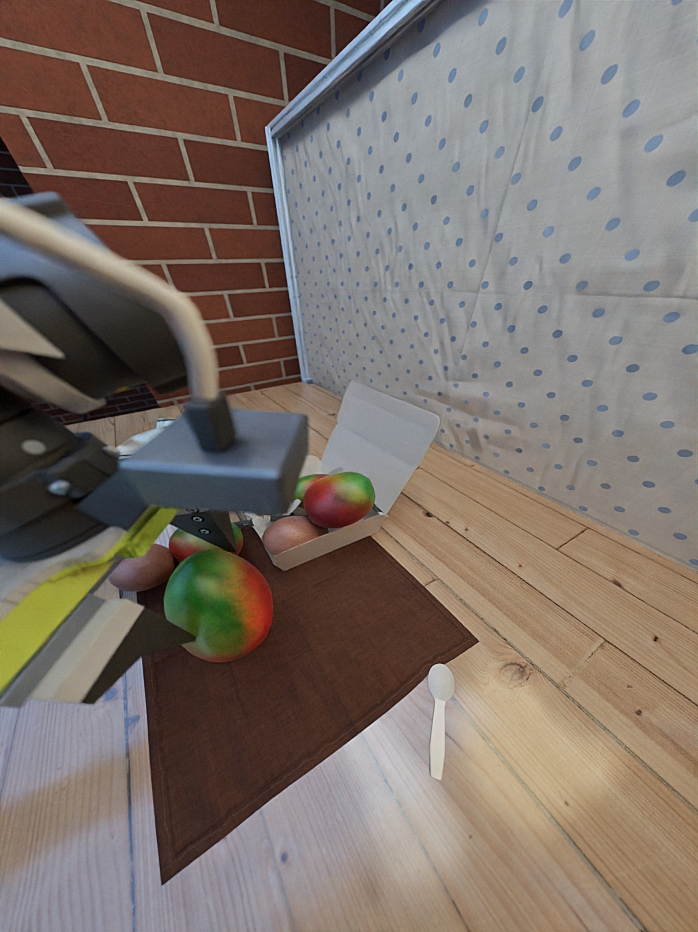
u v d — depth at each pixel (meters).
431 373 0.496
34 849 0.174
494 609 0.288
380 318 0.538
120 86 0.475
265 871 0.165
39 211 0.080
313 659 0.254
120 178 0.533
